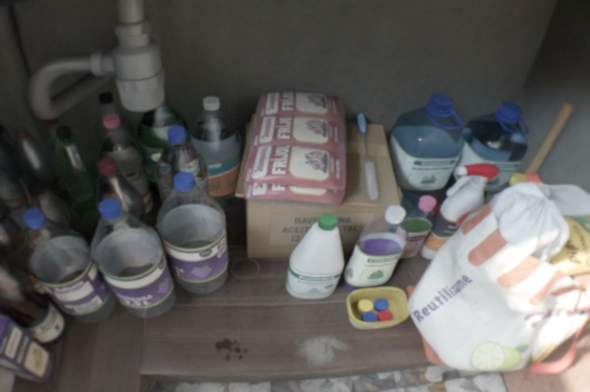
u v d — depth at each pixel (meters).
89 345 0.695
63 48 0.790
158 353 0.702
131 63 0.544
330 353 0.729
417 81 0.939
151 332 0.735
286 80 0.920
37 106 0.574
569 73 0.764
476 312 0.659
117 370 0.663
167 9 0.756
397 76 0.925
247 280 0.850
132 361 0.682
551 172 0.867
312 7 0.781
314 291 0.794
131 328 0.737
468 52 0.876
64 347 0.682
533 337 0.637
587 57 0.693
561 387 0.710
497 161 0.933
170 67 0.868
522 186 0.544
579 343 0.799
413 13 0.796
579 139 0.759
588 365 0.747
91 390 0.623
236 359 0.708
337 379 0.750
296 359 0.716
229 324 0.766
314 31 0.825
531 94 0.922
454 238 0.672
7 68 0.759
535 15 0.787
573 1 0.690
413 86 0.950
